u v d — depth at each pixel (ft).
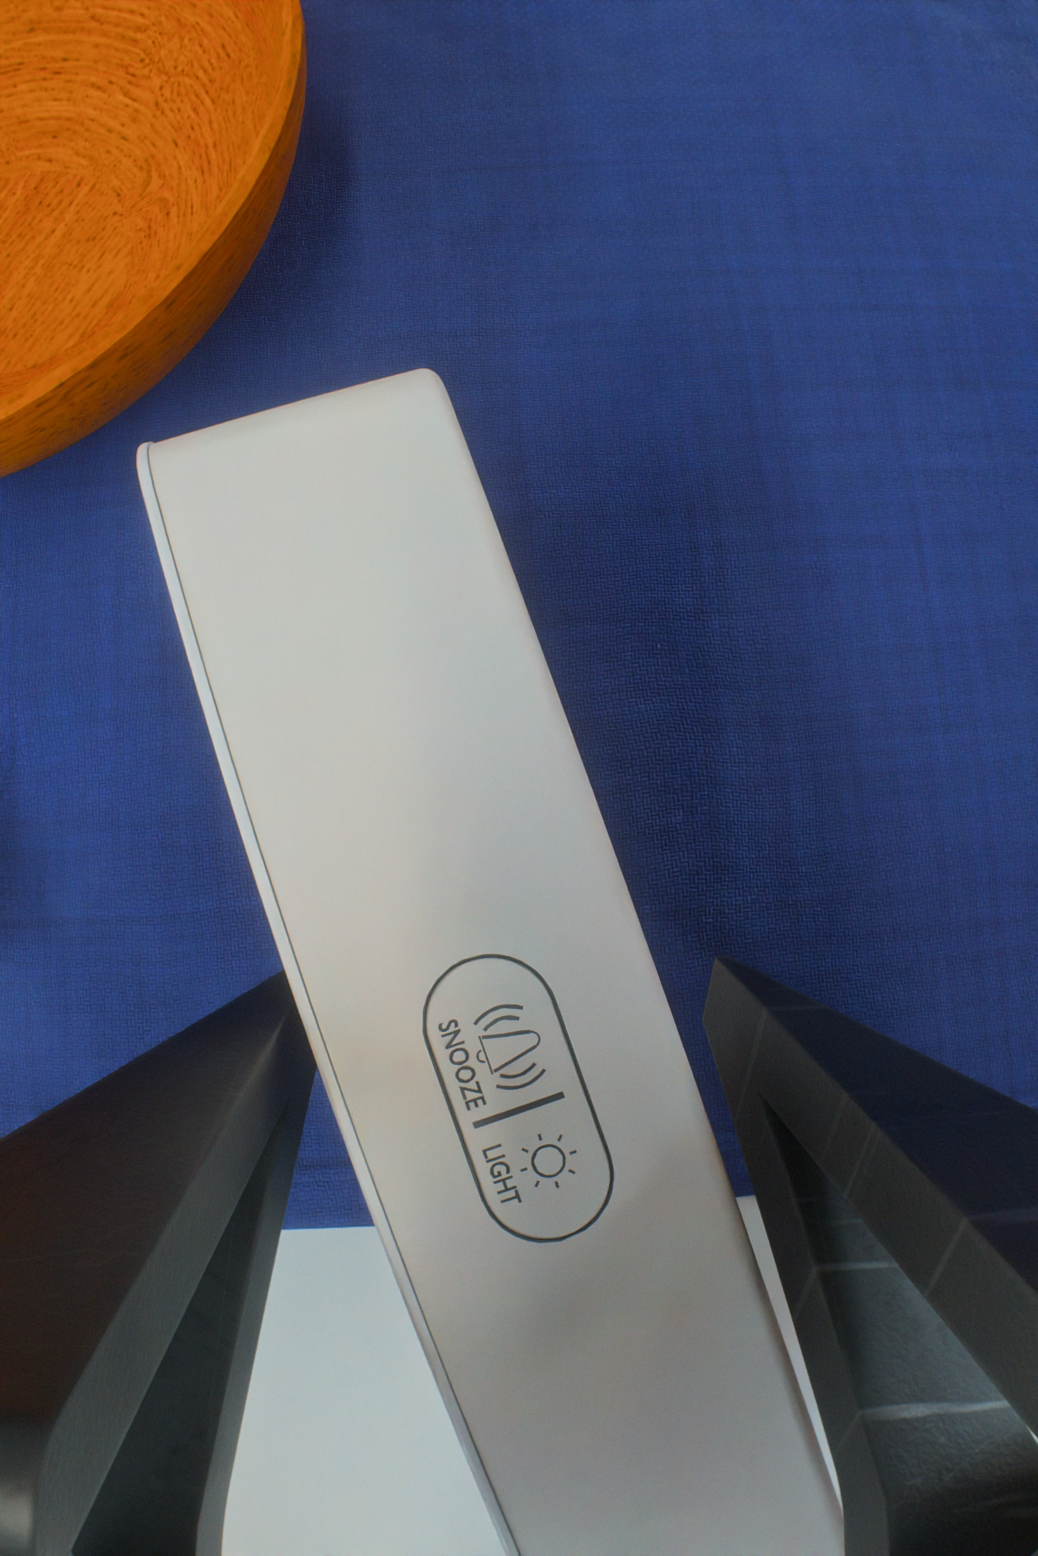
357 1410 0.512
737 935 0.542
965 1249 0.227
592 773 0.552
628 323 0.587
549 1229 0.329
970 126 0.610
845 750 0.555
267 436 0.362
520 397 0.580
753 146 0.605
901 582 0.567
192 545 0.354
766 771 0.553
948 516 0.573
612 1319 0.325
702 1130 0.336
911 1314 0.299
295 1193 0.523
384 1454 0.508
